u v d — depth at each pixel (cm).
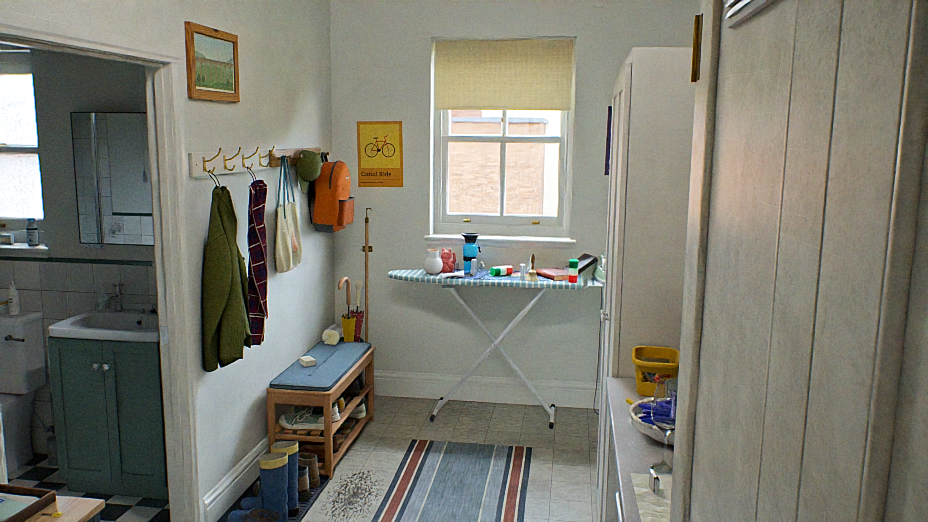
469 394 497.7
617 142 289.5
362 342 456.8
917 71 31.2
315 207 443.0
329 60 475.1
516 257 480.5
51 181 382.4
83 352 348.0
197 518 321.1
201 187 317.1
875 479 34.1
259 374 383.7
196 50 306.1
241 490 361.6
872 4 35.7
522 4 454.9
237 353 318.3
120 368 346.5
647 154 255.3
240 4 347.5
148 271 381.7
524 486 377.5
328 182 439.3
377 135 480.6
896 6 33.0
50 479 378.9
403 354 502.2
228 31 336.5
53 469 390.1
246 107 357.7
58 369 350.5
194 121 309.3
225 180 338.8
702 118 82.8
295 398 378.7
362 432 444.3
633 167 256.7
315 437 381.1
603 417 317.8
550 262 477.8
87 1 239.1
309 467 370.3
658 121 253.0
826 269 40.9
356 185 488.2
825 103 42.0
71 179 380.6
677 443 92.8
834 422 38.9
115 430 351.3
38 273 391.1
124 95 369.2
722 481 69.6
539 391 490.3
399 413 475.1
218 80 325.9
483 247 482.6
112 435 352.0
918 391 31.4
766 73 58.6
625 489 183.9
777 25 55.8
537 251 477.9
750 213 62.3
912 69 31.3
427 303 494.1
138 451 352.3
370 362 455.4
